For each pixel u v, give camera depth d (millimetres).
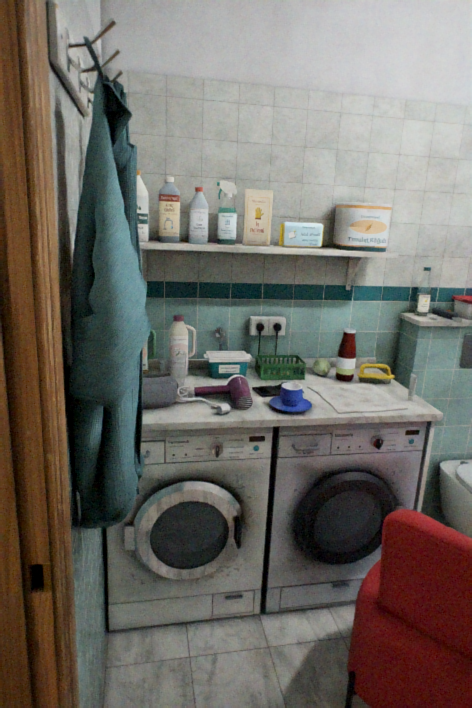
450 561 1300
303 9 2022
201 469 1795
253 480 1848
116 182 865
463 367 2423
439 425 2489
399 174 2276
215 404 1829
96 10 1715
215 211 2164
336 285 2363
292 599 2035
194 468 1788
